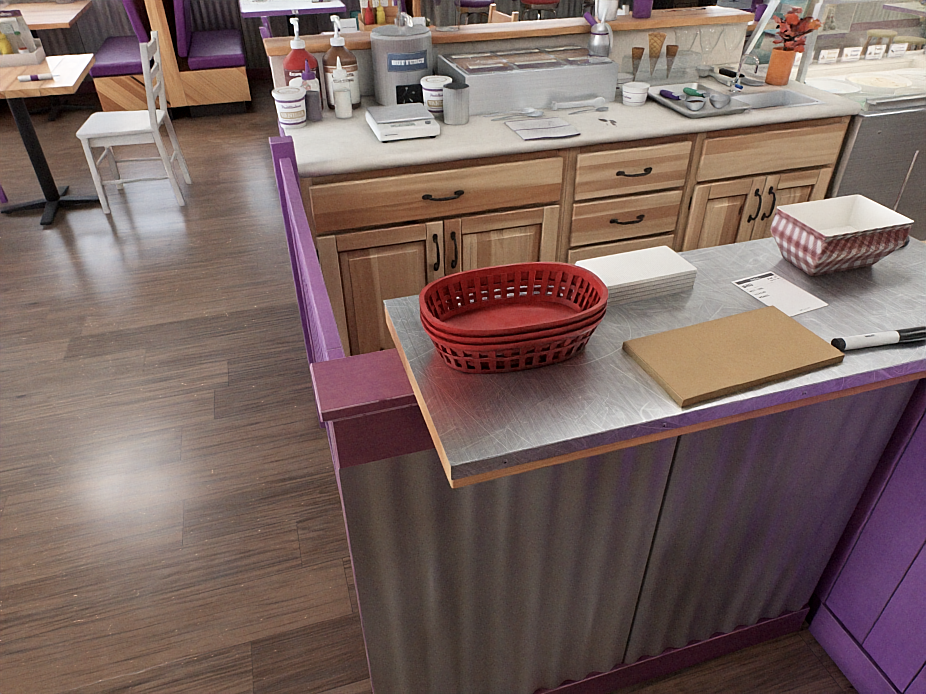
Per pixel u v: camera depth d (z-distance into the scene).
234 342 2.728
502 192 2.062
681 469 1.136
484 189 2.038
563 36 2.519
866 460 1.305
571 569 1.207
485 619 1.234
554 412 0.764
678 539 1.275
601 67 2.242
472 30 2.425
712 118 2.150
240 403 2.409
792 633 1.658
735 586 1.454
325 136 2.038
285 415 2.352
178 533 1.931
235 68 5.205
